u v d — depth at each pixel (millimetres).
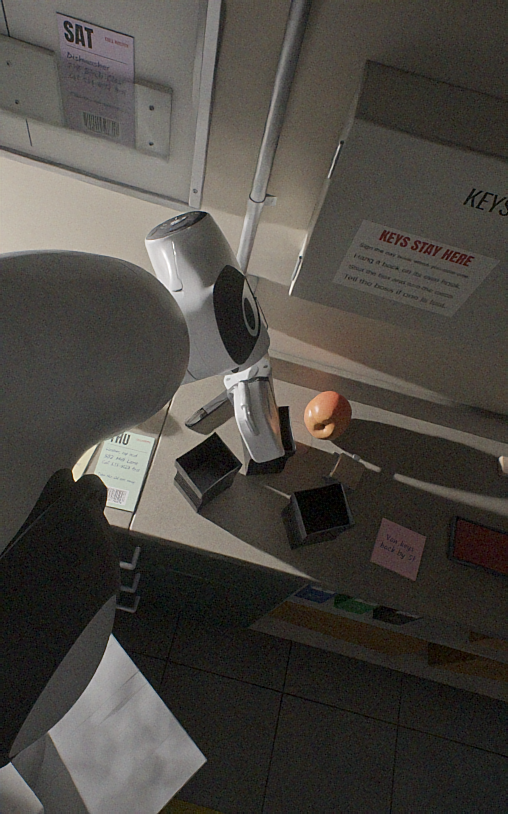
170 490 973
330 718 1695
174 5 571
